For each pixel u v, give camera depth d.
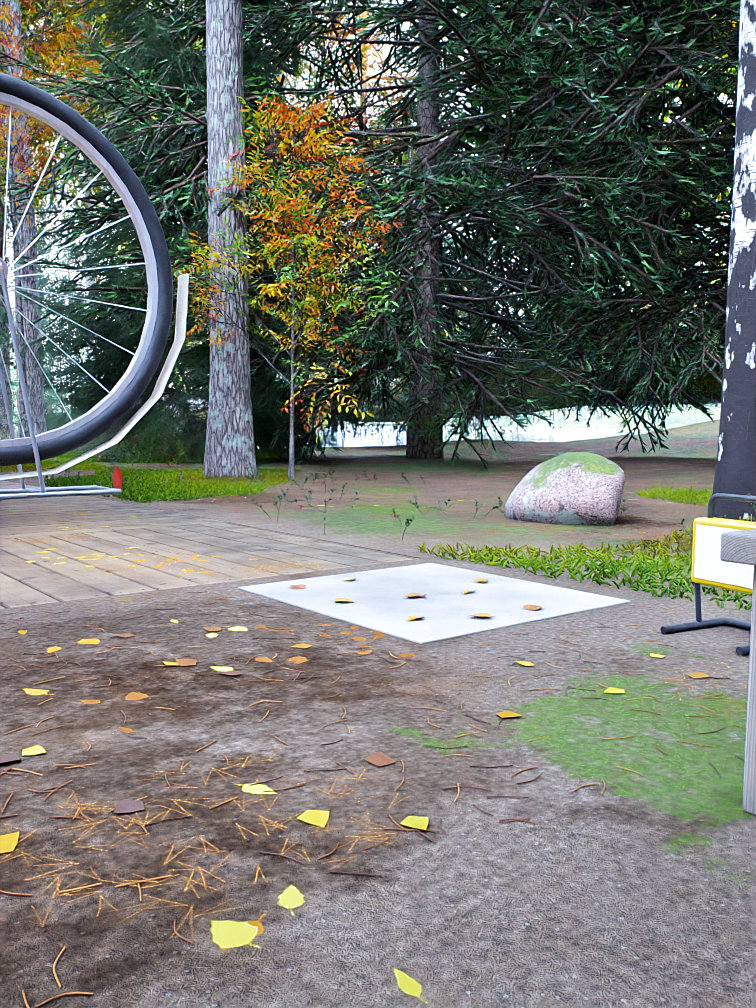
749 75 3.537
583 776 1.022
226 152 6.345
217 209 6.384
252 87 9.014
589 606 1.966
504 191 7.327
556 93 7.466
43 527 3.452
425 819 0.903
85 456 1.653
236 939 0.695
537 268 7.325
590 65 6.370
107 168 1.641
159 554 2.753
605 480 3.591
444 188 6.523
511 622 1.803
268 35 9.600
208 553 2.780
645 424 8.134
